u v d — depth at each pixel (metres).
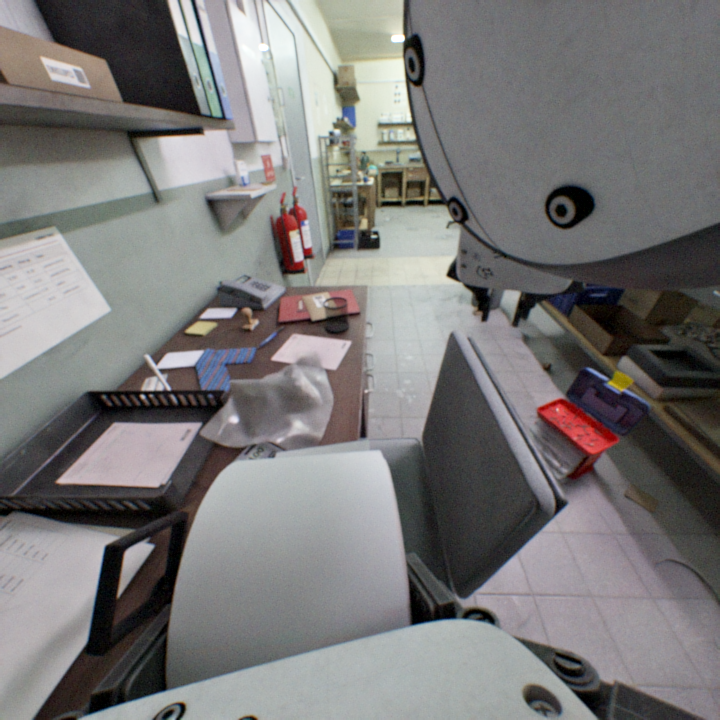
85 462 0.575
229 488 0.118
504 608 0.936
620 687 0.065
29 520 0.485
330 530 0.104
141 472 0.553
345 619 0.090
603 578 0.991
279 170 2.069
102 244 0.737
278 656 0.087
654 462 1.334
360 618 0.090
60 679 0.338
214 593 0.092
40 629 0.374
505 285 0.269
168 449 0.594
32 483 0.545
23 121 0.499
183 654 0.086
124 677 0.072
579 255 0.056
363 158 4.998
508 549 0.412
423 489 0.797
